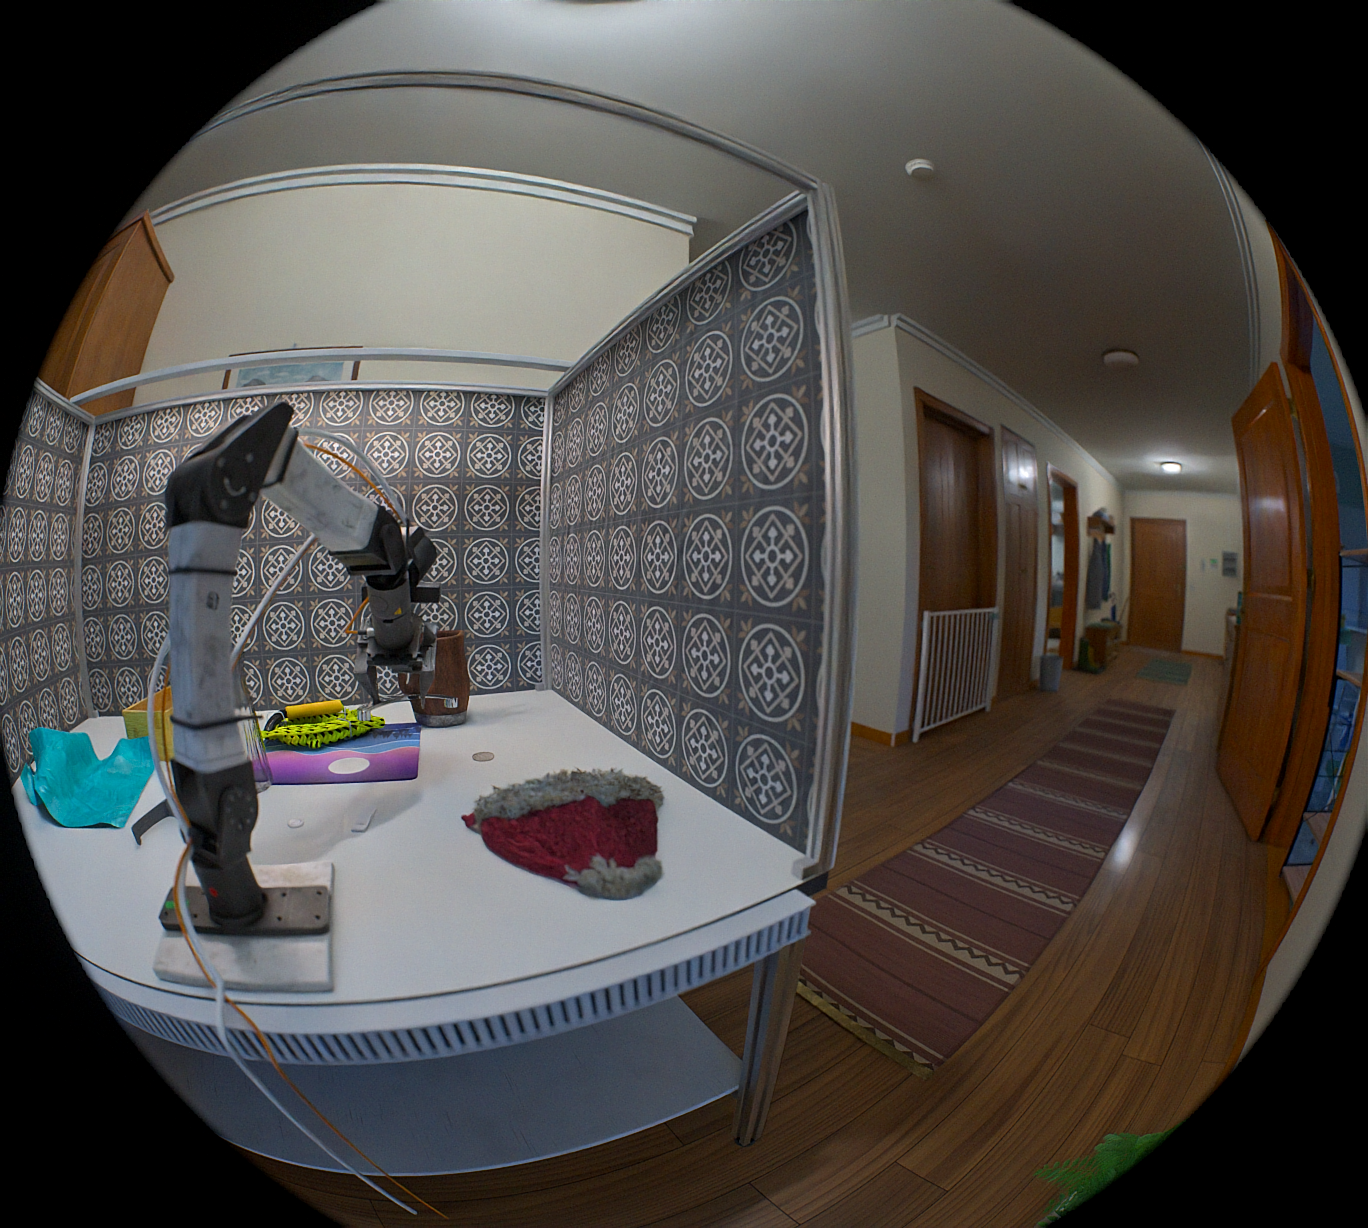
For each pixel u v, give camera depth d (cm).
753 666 59.2
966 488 322.4
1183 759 198.8
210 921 23.5
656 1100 53.2
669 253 175.2
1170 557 553.3
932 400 273.3
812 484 49.6
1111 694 358.7
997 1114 50.6
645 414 78.1
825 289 42.7
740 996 102.1
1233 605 454.3
